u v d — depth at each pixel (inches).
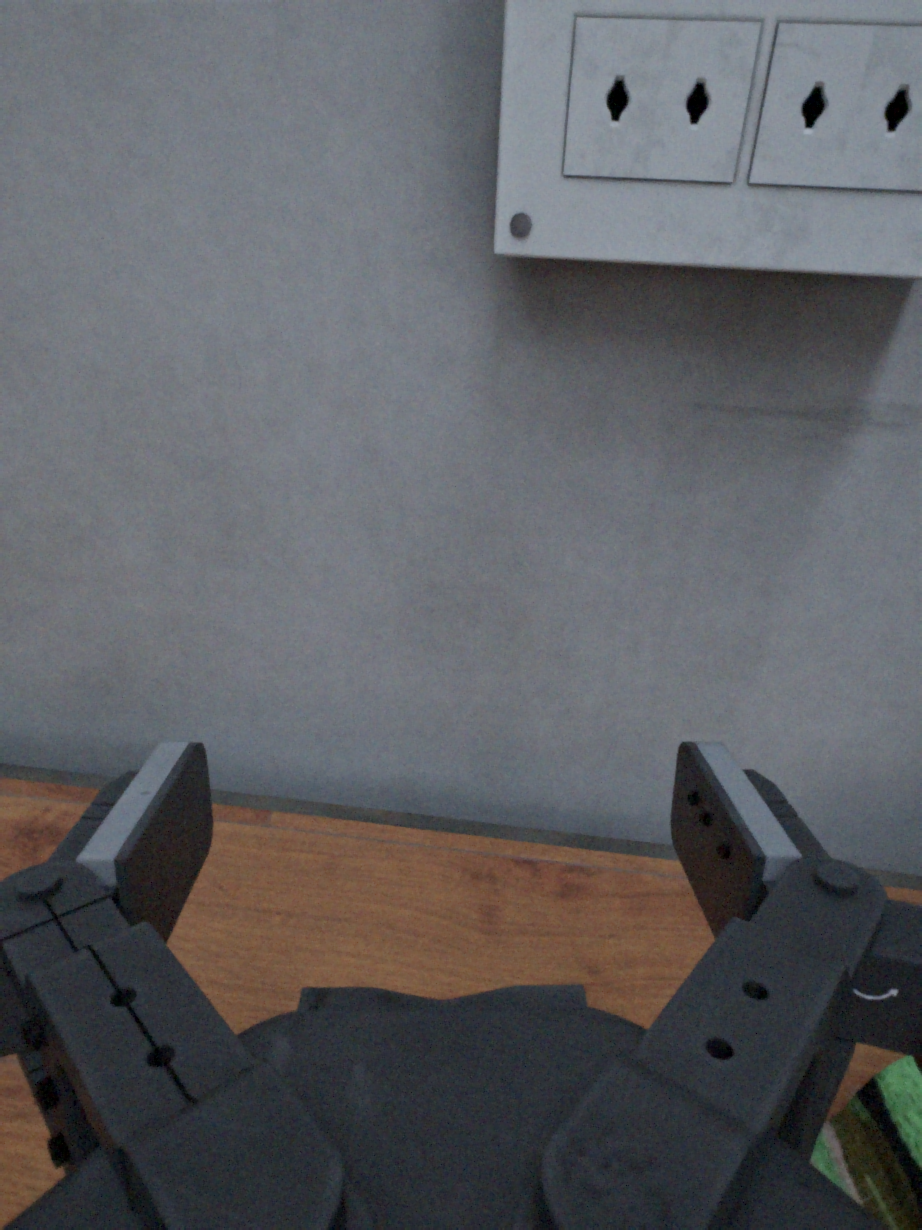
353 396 10.92
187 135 9.54
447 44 8.75
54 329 10.98
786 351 9.91
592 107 7.72
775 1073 2.77
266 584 12.69
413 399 10.84
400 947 10.99
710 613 11.92
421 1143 2.77
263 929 11.16
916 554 11.04
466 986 10.53
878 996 3.95
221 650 13.49
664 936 11.28
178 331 10.77
